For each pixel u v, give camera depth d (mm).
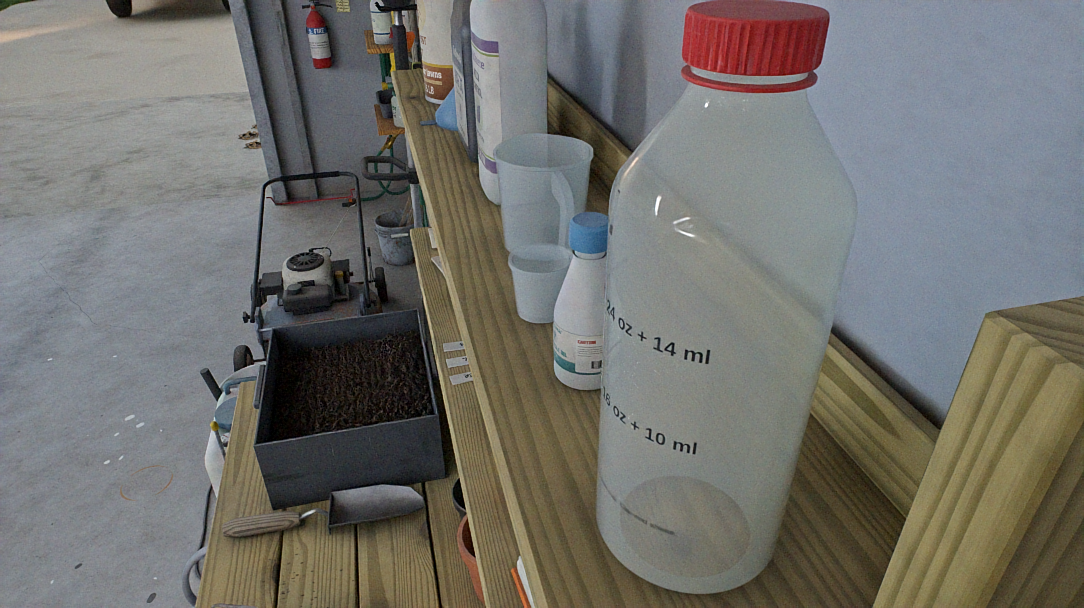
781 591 306
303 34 4182
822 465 373
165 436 2642
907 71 330
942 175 318
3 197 4716
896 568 262
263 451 1120
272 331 1396
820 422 399
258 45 4151
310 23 4058
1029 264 281
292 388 1341
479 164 711
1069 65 254
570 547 328
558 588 309
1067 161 260
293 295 2881
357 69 4358
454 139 860
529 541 331
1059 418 187
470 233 626
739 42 204
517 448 386
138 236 4170
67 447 2593
